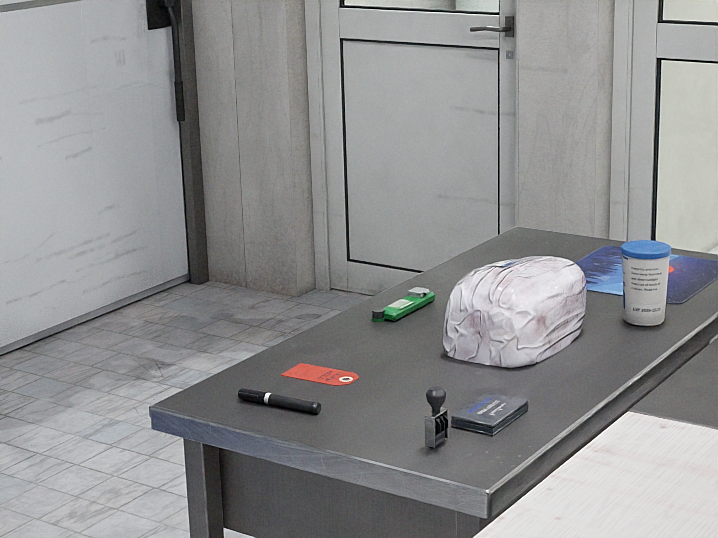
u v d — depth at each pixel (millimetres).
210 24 5353
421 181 5179
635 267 2443
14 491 3880
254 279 5558
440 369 2305
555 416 2105
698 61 4474
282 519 2199
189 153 5492
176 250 5591
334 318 2565
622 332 2449
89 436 4228
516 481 1932
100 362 4831
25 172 4875
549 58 4597
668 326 2472
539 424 2079
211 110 5459
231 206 5527
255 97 5322
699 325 2472
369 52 5163
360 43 5175
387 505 2072
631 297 2466
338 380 2269
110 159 5212
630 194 4711
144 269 5450
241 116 5384
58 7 4895
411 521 2054
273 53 5222
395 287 2732
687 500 1830
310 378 2281
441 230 5185
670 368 2364
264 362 2359
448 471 1934
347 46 5210
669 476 1899
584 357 2338
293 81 5241
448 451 1997
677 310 2553
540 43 4602
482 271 2359
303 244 5439
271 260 5484
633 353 2349
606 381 2233
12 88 4774
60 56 4934
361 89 5224
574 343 2404
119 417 4361
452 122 5041
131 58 5229
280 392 2229
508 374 2275
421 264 5274
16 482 3935
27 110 4843
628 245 2475
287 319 5208
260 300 5433
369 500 2089
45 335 5060
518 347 2283
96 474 3970
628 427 2059
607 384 2221
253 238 5507
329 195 5418
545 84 4629
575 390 2201
